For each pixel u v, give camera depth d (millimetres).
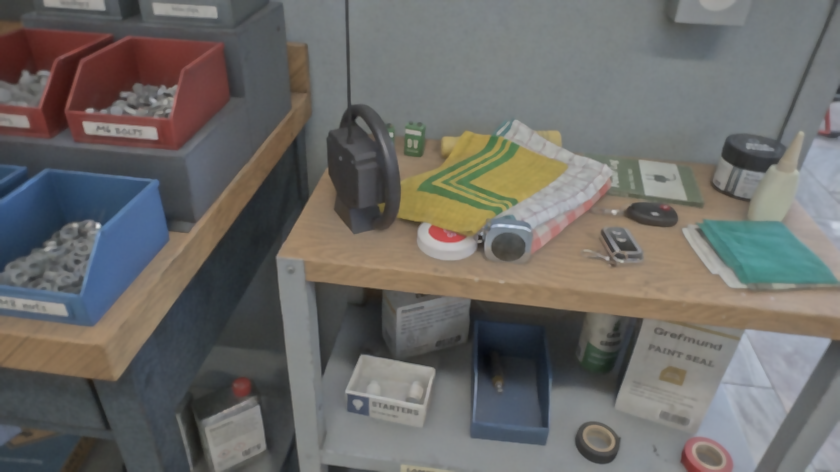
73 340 419
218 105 600
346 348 950
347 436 808
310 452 792
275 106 735
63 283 447
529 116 859
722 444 821
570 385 902
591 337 894
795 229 701
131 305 452
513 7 779
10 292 421
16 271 455
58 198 515
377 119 600
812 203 2463
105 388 492
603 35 784
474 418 795
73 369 436
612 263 627
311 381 713
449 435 816
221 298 653
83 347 420
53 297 418
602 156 833
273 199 794
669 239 672
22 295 420
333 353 940
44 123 524
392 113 883
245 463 1097
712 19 711
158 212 502
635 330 839
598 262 628
